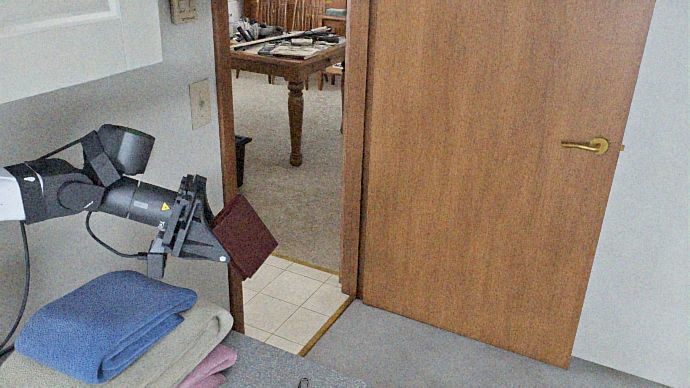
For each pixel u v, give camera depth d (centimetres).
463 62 215.0
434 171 236.3
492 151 222.1
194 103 143.9
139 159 82.0
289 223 350.5
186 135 144.8
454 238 243.2
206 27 142.6
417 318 266.9
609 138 201.2
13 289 111.3
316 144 470.4
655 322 229.4
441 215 242.1
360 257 274.6
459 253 244.6
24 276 112.8
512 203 225.9
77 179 76.5
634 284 227.8
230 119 157.0
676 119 200.6
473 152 225.8
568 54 197.6
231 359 105.9
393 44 224.9
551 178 215.5
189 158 147.6
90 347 83.3
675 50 193.5
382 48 227.6
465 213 236.7
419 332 262.4
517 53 205.1
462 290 250.5
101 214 126.3
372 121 241.1
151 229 141.1
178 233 84.2
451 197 237.0
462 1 207.3
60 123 112.4
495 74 211.2
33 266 114.1
